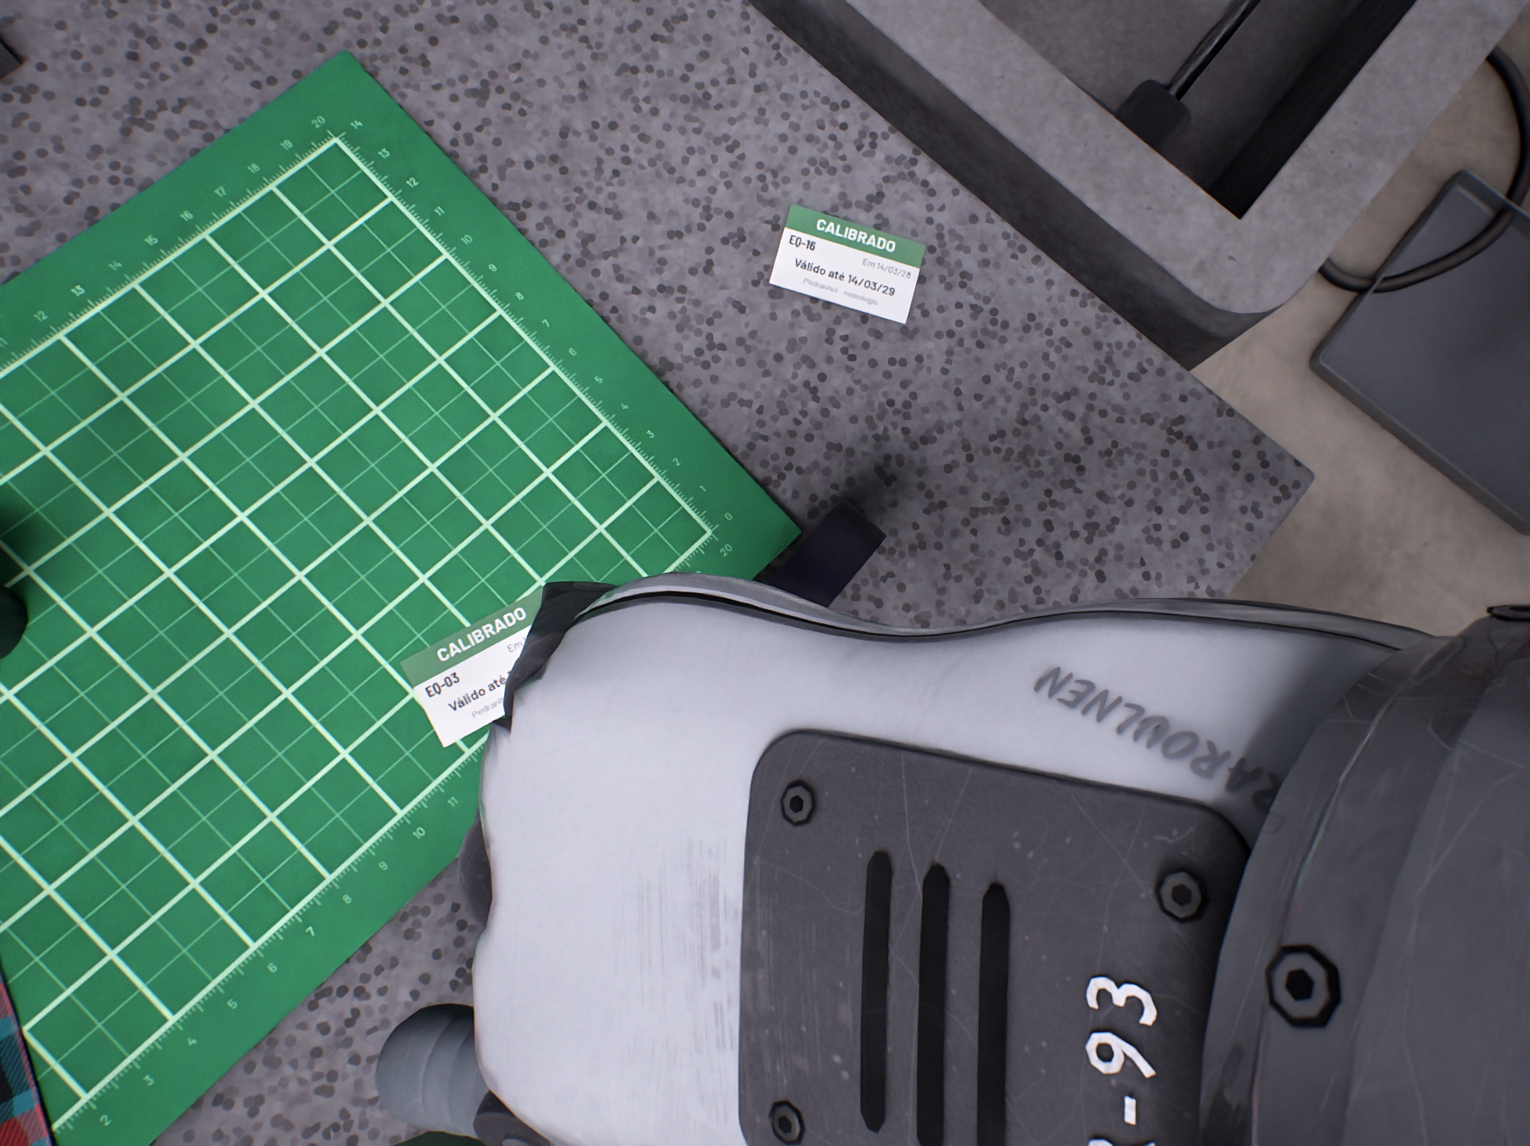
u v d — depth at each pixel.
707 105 0.456
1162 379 0.461
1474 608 1.408
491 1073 0.123
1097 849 0.088
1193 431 0.459
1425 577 1.407
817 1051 0.100
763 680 0.109
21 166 0.422
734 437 0.436
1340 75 0.583
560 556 0.419
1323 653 0.092
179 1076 0.382
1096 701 0.095
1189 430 0.459
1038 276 0.461
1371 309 1.449
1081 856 0.088
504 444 0.423
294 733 0.400
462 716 0.406
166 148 0.428
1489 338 1.461
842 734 0.103
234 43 0.437
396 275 0.428
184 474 0.409
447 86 0.444
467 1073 0.156
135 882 0.388
